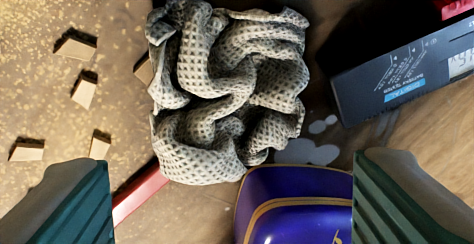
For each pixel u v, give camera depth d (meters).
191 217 0.332
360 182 0.116
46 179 0.106
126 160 0.289
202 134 0.248
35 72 0.242
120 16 0.235
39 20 0.227
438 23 0.258
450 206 0.084
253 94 0.261
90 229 0.102
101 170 0.114
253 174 0.308
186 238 0.344
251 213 0.293
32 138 0.265
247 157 0.273
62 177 0.104
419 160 0.353
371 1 0.263
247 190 0.305
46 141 0.268
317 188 0.303
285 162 0.322
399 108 0.317
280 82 0.255
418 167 0.107
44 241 0.080
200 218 0.335
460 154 0.360
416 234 0.082
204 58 0.230
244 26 0.236
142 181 0.292
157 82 0.227
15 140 0.263
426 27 0.259
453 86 0.316
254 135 0.271
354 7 0.263
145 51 0.249
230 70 0.246
